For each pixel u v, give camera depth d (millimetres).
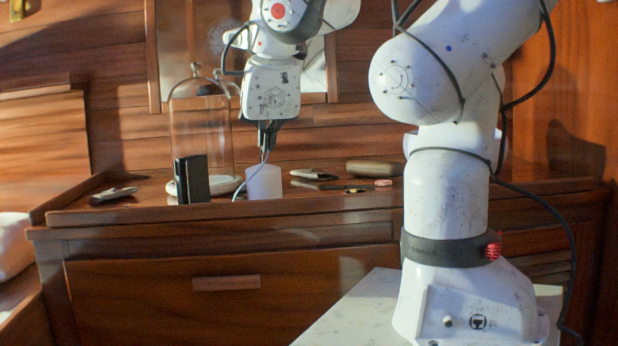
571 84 1056
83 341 881
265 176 922
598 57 932
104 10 1226
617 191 906
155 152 1312
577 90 1033
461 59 494
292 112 861
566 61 1065
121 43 1249
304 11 626
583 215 954
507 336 565
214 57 1271
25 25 1206
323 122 1341
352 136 1355
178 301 882
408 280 625
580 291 966
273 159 1347
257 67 800
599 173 971
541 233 928
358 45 1311
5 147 1244
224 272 880
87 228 839
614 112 898
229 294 889
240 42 800
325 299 908
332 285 904
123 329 883
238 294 890
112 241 871
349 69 1320
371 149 1367
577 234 938
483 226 596
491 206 903
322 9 633
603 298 956
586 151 1018
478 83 517
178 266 870
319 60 1298
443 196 573
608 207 941
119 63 1258
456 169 572
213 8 1246
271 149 899
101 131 1287
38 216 868
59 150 1264
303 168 1348
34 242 856
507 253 928
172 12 1237
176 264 869
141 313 880
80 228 838
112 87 1268
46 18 1210
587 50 970
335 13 677
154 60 1246
